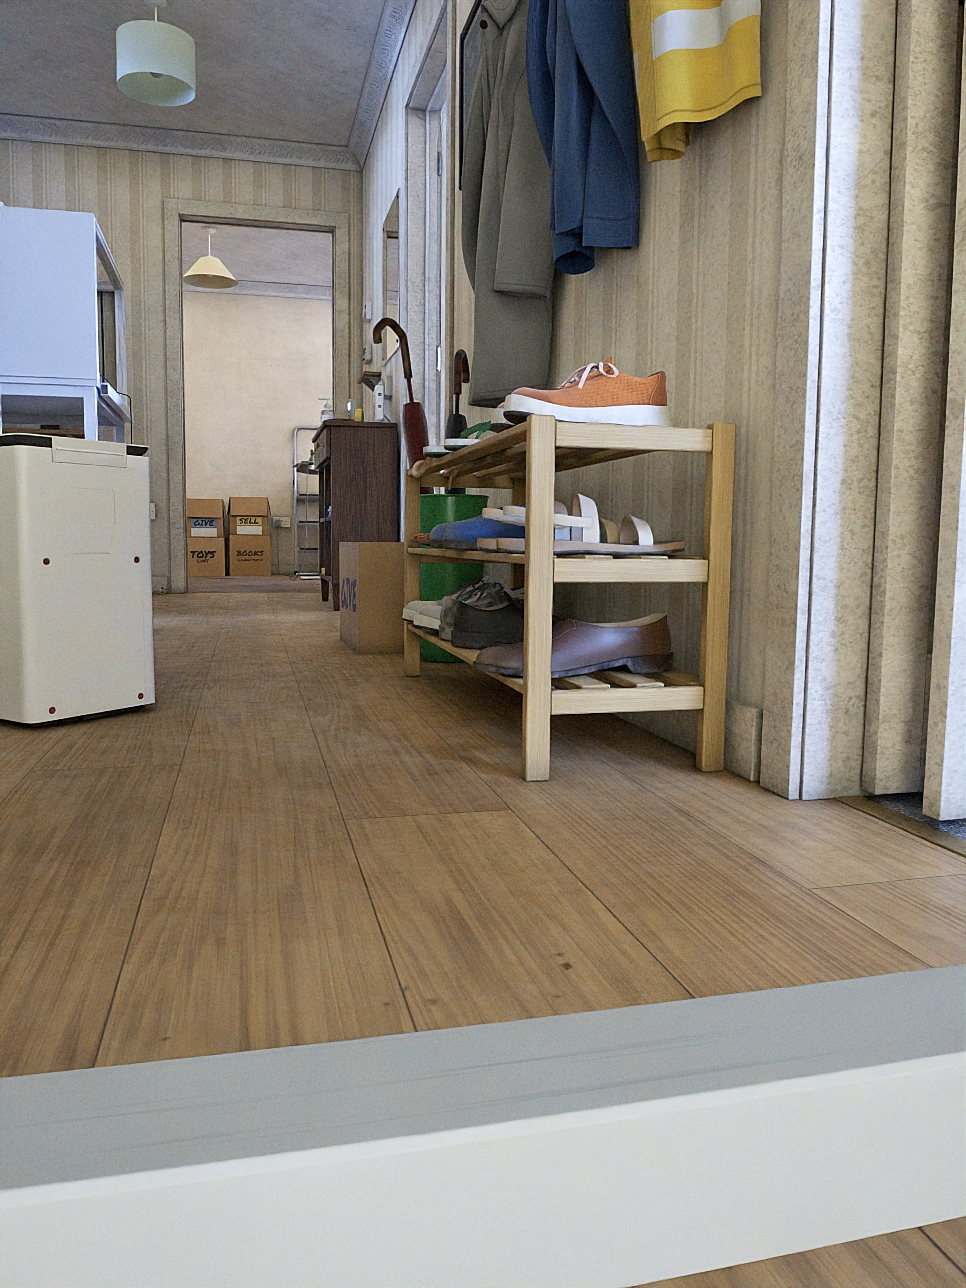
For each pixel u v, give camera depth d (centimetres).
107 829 100.0
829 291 107.7
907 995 19.2
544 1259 15.1
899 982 19.7
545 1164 15.0
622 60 154.0
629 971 68.2
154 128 487.5
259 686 198.0
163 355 509.1
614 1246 15.4
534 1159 14.9
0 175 480.7
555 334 201.6
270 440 809.5
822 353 108.4
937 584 101.4
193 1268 13.7
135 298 502.6
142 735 147.7
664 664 137.5
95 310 333.2
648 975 67.6
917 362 107.4
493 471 197.8
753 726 122.1
